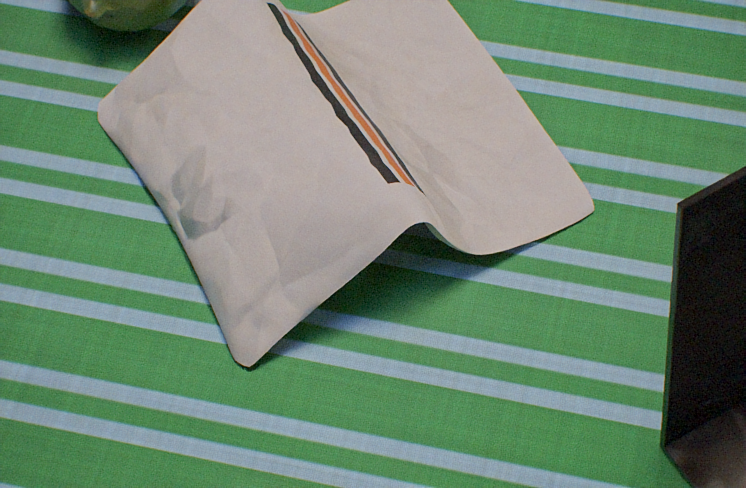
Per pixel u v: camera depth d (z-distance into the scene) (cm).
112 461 63.2
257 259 64.2
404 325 65.9
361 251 63.2
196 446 63.4
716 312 57.3
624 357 64.7
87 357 65.7
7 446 63.7
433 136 70.4
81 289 67.4
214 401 64.4
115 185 70.2
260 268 64.2
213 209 65.4
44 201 69.9
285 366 65.1
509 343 65.3
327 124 65.4
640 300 66.1
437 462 62.6
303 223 63.7
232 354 65.2
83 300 67.2
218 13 69.2
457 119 71.1
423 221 62.7
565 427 63.2
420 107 71.4
